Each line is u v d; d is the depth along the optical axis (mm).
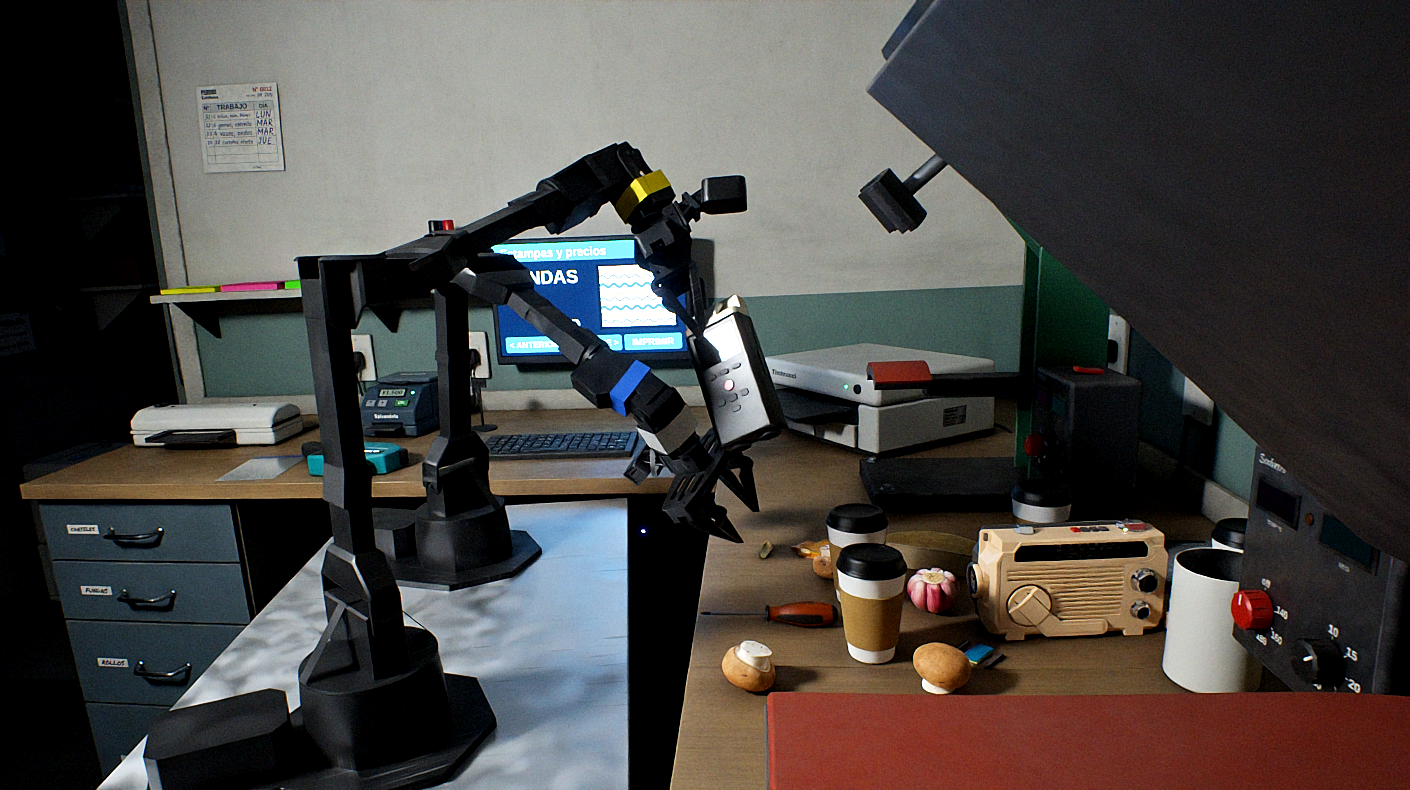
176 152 1995
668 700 1570
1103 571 817
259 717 724
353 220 1991
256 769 701
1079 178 300
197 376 2110
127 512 1581
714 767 659
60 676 2542
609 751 746
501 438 1688
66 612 1648
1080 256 396
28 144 3083
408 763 727
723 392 840
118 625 1642
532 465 1542
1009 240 1858
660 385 967
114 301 3379
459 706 812
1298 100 159
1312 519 557
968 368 1545
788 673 790
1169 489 1210
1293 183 187
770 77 1830
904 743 453
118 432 3525
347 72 1915
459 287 1097
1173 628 735
